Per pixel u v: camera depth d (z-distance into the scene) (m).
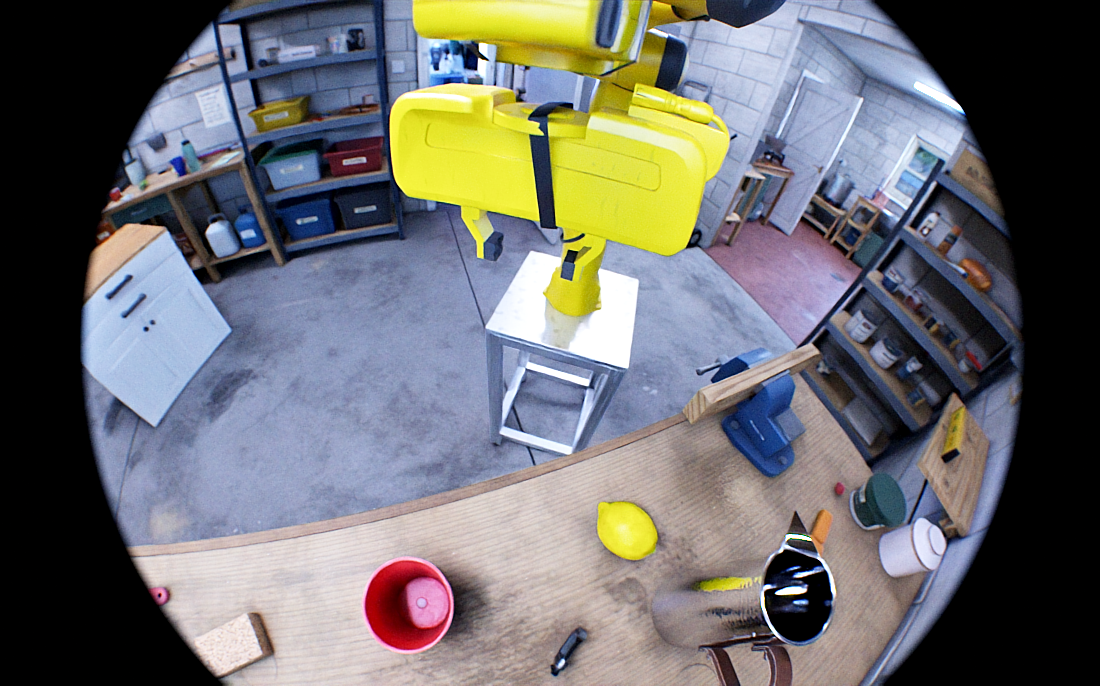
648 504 0.489
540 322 0.895
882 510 0.419
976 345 1.007
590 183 0.171
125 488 0.829
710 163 0.156
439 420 1.465
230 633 0.235
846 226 4.056
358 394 1.479
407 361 1.654
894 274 1.255
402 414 1.453
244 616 0.257
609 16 0.086
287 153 1.603
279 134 1.444
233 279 1.874
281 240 1.932
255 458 1.156
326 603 0.322
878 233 3.418
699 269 2.676
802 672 0.303
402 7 1.459
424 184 0.195
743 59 1.873
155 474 0.939
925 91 1.864
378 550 0.387
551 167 0.170
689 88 2.463
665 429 0.591
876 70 2.418
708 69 2.199
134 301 0.901
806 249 3.593
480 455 1.385
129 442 0.970
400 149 0.175
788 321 2.399
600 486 0.502
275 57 1.283
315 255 2.151
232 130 1.511
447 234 2.500
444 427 1.446
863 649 0.311
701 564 0.428
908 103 2.496
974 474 0.476
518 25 0.073
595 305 0.941
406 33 1.609
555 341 0.856
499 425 1.267
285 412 1.336
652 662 0.330
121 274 0.805
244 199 1.903
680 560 0.432
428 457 1.340
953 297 1.103
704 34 2.071
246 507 1.010
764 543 0.453
